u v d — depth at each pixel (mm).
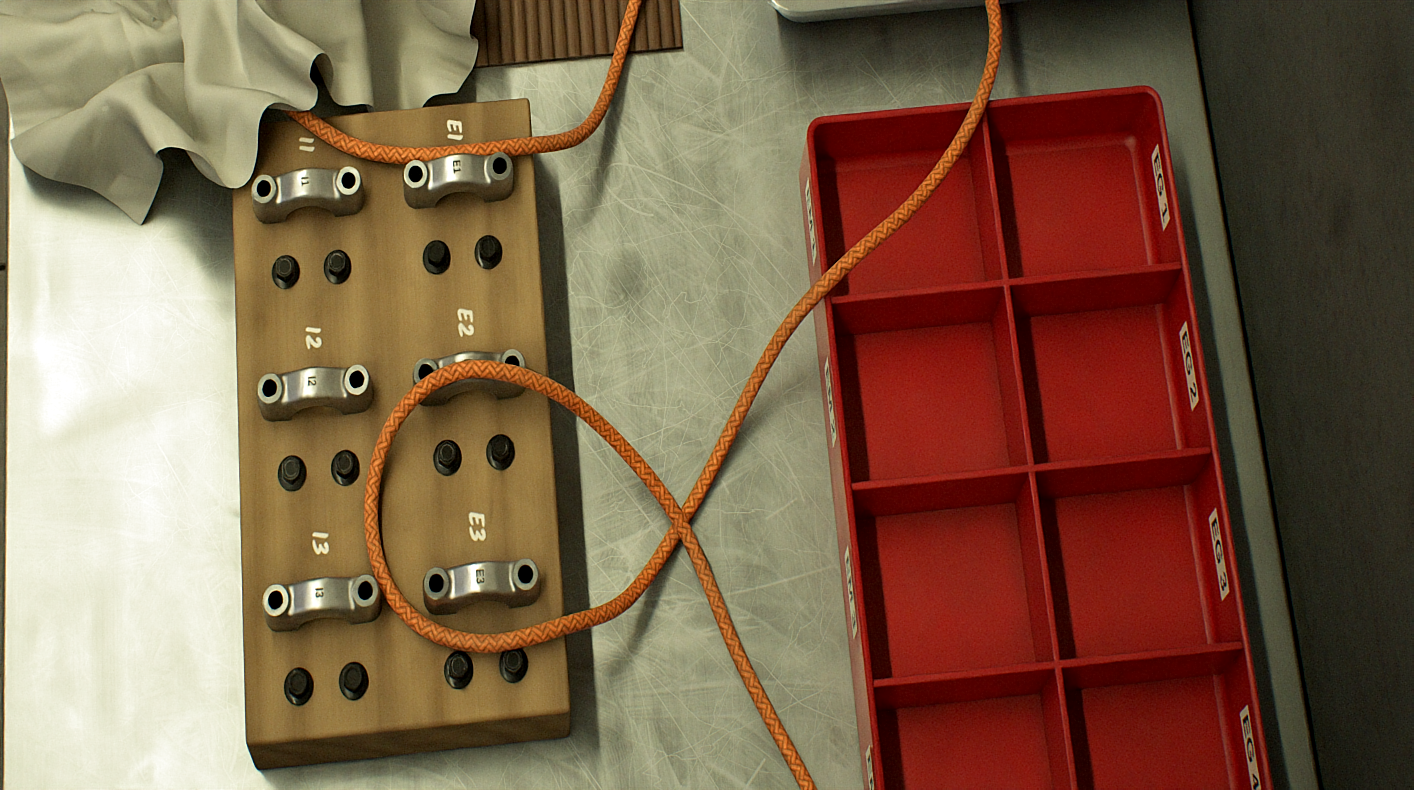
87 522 1059
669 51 1133
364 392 1022
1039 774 1020
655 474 1048
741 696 1034
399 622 1005
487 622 1005
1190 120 1122
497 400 1037
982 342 1082
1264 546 1056
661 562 1044
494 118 1080
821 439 1072
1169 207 1071
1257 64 1065
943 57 1133
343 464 1022
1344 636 998
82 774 1023
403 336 1046
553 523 1019
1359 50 944
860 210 1103
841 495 1034
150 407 1076
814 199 1066
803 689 1035
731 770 1024
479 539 1017
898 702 1020
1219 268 1098
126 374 1081
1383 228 930
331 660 1000
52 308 1091
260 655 1001
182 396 1077
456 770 1024
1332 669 1014
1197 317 1091
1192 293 1052
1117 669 1010
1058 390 1075
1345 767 1005
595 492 1063
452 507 1021
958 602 1044
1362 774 986
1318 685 1032
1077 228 1100
